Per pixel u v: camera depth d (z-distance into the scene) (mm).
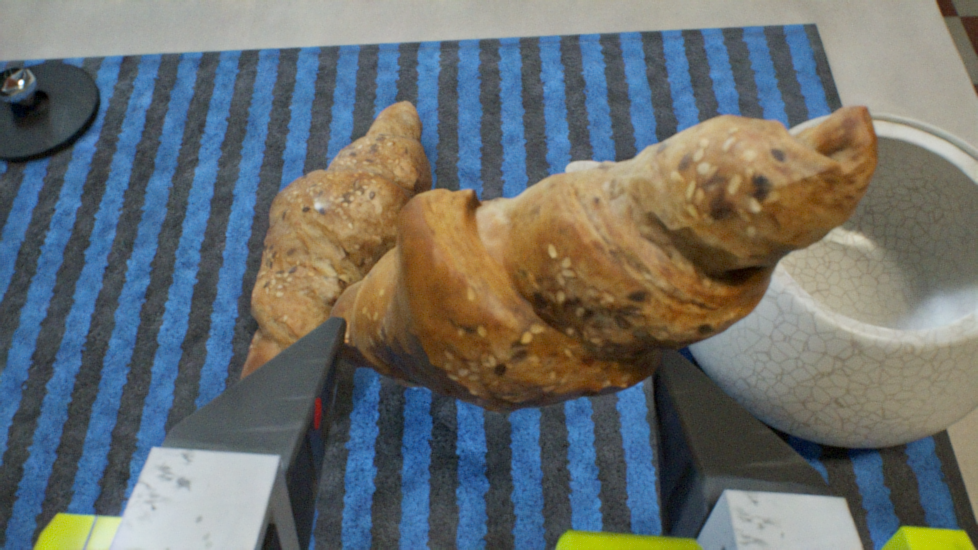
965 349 234
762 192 119
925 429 261
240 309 340
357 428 310
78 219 368
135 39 433
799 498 135
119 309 342
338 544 288
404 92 399
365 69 409
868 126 115
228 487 127
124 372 327
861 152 114
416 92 399
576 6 431
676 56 404
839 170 115
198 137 390
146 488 125
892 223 327
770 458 155
